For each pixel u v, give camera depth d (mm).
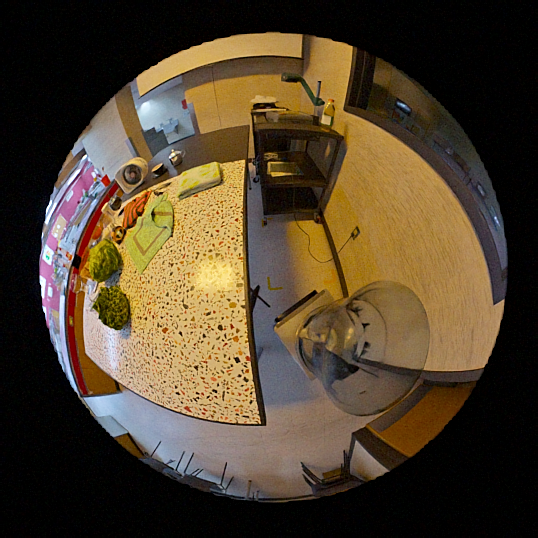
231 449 554
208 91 718
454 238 212
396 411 555
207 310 322
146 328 288
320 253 1402
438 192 235
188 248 389
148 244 394
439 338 258
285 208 1403
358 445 405
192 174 492
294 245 1433
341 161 882
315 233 1496
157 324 297
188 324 305
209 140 801
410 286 487
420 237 401
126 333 270
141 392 193
